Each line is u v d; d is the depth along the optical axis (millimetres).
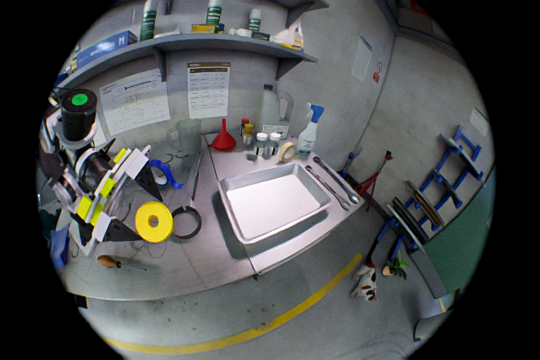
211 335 455
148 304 464
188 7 204
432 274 528
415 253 897
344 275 922
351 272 940
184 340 353
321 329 548
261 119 636
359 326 497
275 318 639
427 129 752
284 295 792
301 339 492
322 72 737
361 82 940
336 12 383
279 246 315
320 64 685
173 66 386
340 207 441
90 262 104
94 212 86
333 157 1620
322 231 361
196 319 527
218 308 642
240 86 615
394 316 441
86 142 70
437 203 723
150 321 358
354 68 793
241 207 386
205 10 251
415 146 956
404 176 1164
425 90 599
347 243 1190
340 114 1126
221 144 584
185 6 193
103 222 92
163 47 245
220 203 385
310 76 731
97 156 97
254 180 460
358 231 1312
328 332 516
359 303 683
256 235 329
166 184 378
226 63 495
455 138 401
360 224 1392
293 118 925
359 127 1468
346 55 679
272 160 589
